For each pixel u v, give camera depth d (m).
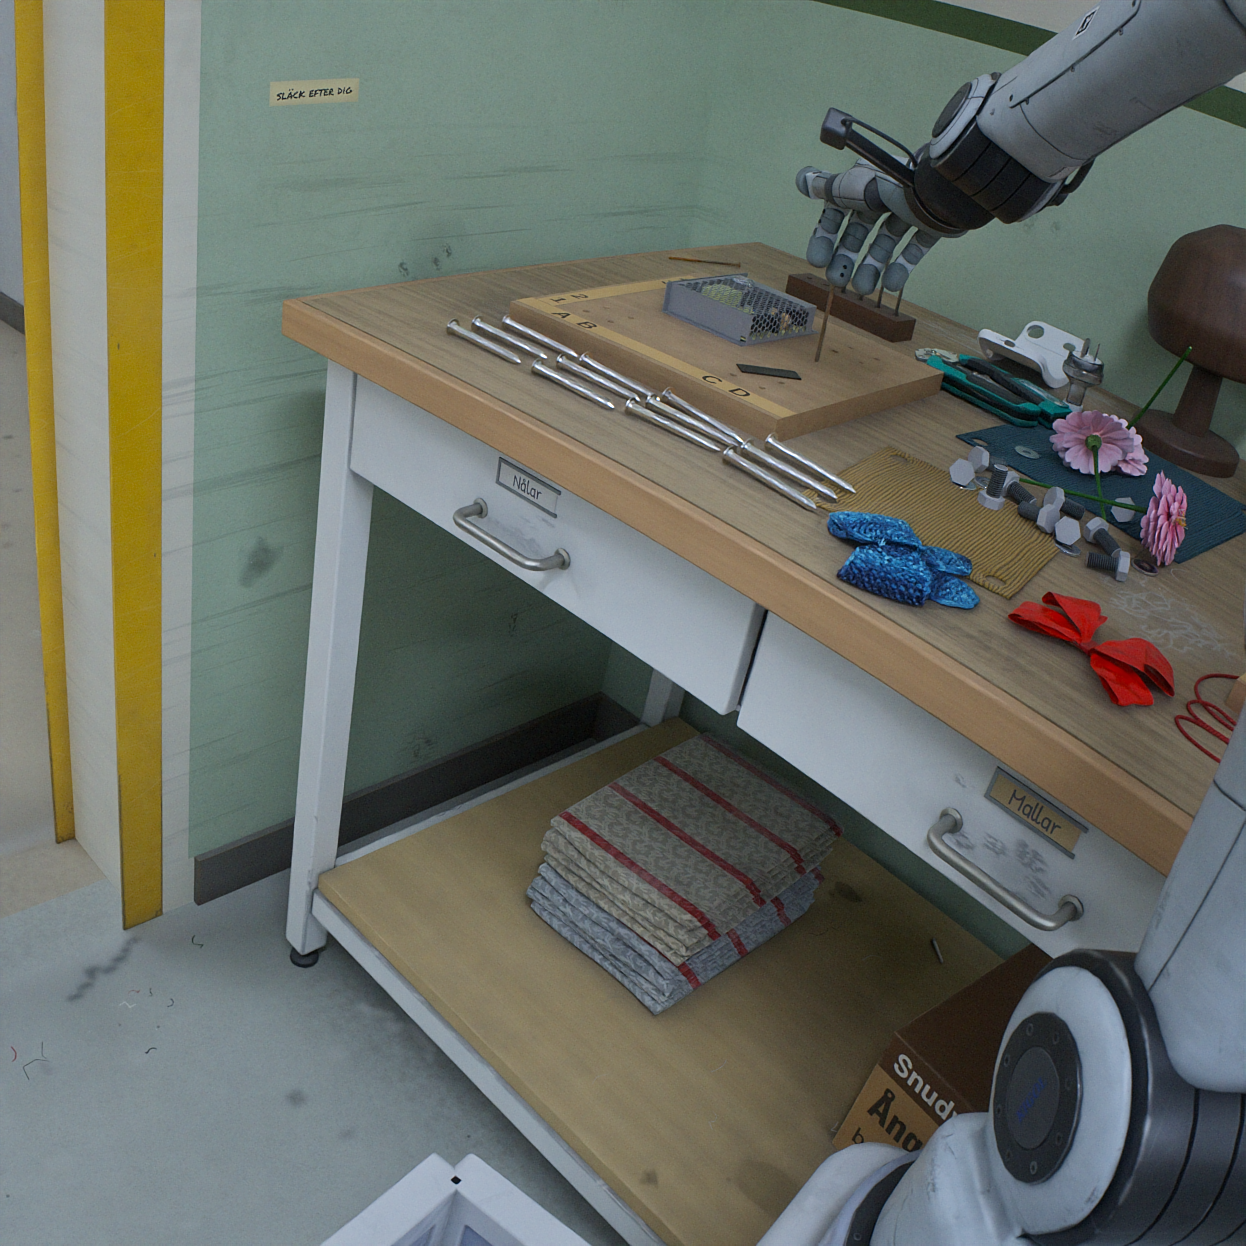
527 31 1.279
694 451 0.923
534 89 1.329
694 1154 1.223
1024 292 1.209
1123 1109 0.407
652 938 1.358
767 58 1.383
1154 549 0.805
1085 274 1.137
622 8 1.326
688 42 1.406
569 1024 1.367
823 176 0.873
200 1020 1.588
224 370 1.323
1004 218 0.672
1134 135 1.028
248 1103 1.486
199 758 1.615
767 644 0.856
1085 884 0.677
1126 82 0.480
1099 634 0.734
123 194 1.148
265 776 1.701
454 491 1.104
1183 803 0.592
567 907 1.449
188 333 1.275
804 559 0.792
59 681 1.688
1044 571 0.801
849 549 0.807
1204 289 0.905
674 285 1.117
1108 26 0.470
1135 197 1.053
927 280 1.313
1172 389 1.092
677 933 1.317
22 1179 1.390
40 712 2.101
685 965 1.356
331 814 1.512
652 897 1.339
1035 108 0.560
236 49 1.124
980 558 0.805
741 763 1.528
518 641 1.848
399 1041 1.564
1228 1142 0.392
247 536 1.463
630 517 0.889
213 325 1.285
